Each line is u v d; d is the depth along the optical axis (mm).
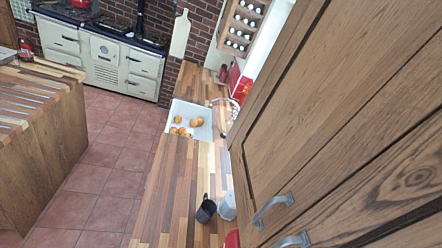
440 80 208
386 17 294
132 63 2533
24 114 1068
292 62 519
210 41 2438
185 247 872
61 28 2208
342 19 381
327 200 306
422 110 217
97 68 2595
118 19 2780
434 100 209
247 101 753
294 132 441
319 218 312
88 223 1545
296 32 522
